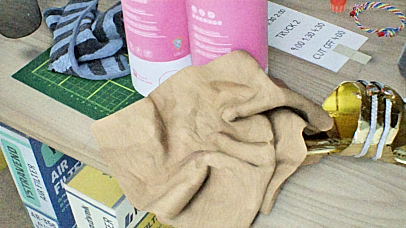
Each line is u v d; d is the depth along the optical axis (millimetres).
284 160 618
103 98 740
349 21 830
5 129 884
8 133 887
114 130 649
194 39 642
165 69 699
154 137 650
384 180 619
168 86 672
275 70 762
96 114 720
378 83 642
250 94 626
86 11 826
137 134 651
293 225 586
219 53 632
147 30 666
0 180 1207
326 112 637
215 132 661
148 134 650
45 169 916
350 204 600
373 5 849
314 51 780
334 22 830
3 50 837
